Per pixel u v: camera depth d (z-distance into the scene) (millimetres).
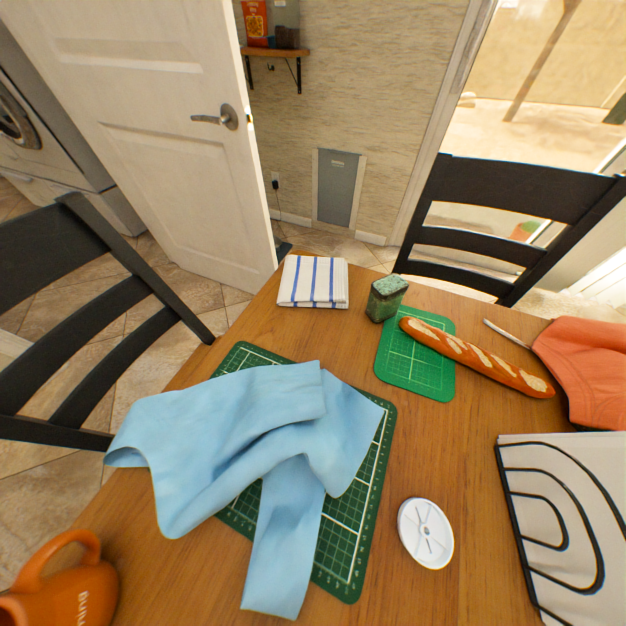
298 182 1683
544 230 1314
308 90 1243
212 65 587
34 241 354
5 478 883
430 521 247
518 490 260
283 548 216
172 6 532
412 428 312
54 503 838
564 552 212
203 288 1509
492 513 258
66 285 1522
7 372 357
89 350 1225
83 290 1495
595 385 302
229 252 1214
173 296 571
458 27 899
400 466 285
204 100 662
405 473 281
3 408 354
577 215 484
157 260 1682
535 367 367
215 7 500
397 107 1149
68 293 1478
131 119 815
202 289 1503
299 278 479
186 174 914
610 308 1414
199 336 701
